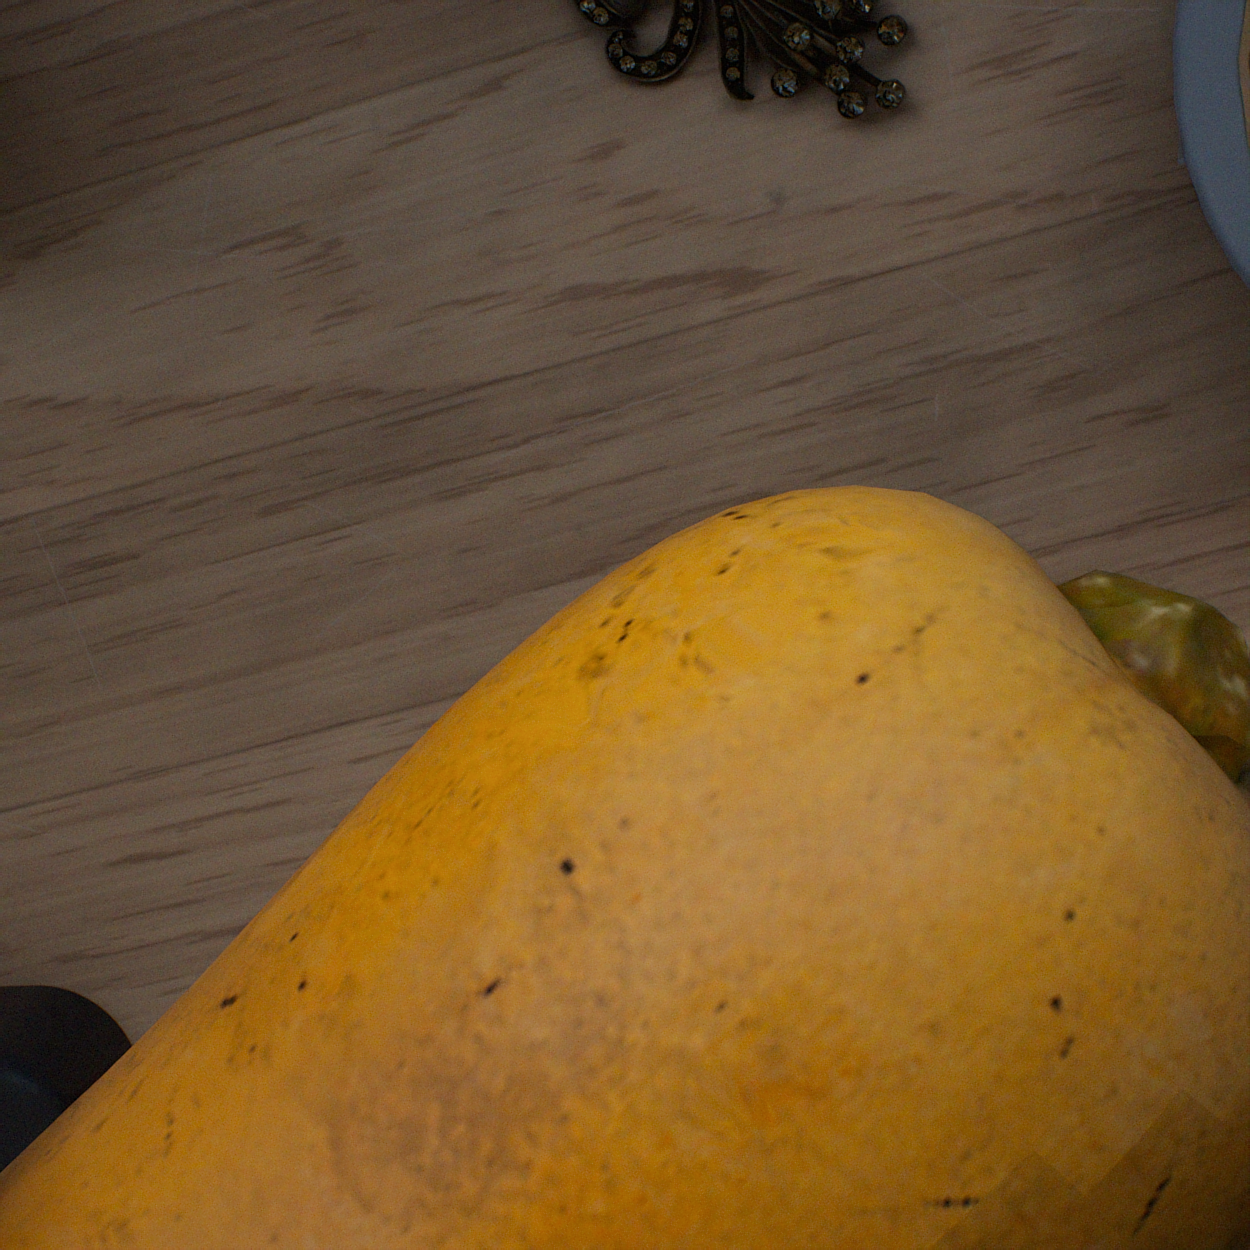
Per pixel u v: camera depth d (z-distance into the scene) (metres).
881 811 0.130
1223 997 0.134
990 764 0.131
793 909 0.129
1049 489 0.425
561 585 0.444
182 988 0.477
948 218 0.416
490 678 0.146
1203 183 0.361
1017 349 0.420
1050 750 0.132
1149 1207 0.134
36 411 0.451
